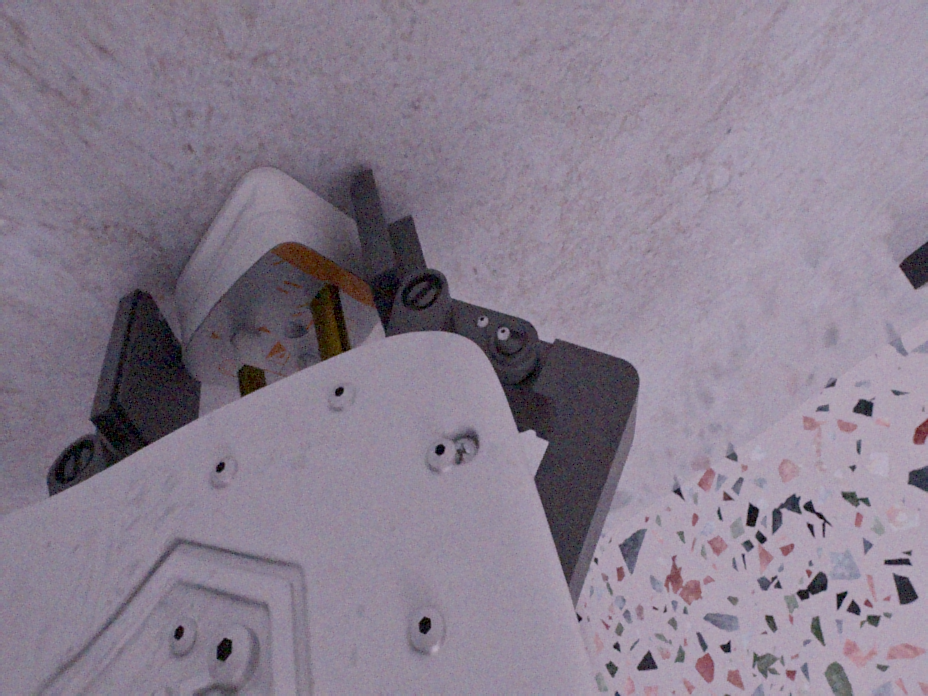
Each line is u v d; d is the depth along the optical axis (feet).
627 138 0.535
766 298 1.052
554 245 0.636
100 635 0.202
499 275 0.640
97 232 0.379
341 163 0.429
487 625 0.177
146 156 0.350
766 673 2.393
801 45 0.513
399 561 0.193
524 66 0.421
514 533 0.195
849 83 0.595
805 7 0.480
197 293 0.426
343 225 0.458
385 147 0.434
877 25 0.548
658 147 0.563
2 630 0.211
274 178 0.397
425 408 0.229
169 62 0.312
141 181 0.362
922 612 1.920
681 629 2.741
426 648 0.172
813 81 0.563
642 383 1.174
